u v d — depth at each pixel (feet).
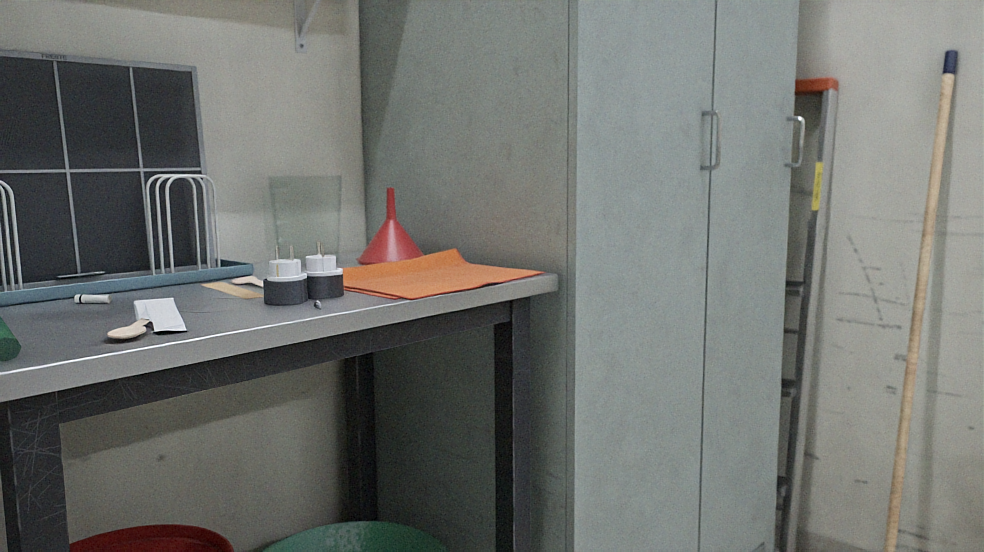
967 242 5.759
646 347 4.509
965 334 5.835
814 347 6.587
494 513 4.546
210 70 4.221
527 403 4.042
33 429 2.374
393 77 4.707
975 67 5.608
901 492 5.686
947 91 5.632
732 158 5.038
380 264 3.889
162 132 3.934
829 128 6.165
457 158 4.426
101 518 4.033
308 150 4.701
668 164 4.494
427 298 3.339
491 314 3.807
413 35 4.552
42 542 2.424
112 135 3.764
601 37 3.931
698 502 5.141
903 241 6.041
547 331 4.127
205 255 4.297
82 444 3.930
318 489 4.987
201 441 4.384
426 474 4.914
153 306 3.117
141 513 4.179
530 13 3.969
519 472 4.048
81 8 3.743
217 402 4.430
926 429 6.085
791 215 6.591
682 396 4.862
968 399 5.871
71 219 3.641
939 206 5.853
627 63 4.112
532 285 3.829
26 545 2.392
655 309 4.540
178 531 3.671
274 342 2.823
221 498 4.505
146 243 3.890
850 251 6.308
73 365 2.343
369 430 4.925
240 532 4.615
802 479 6.786
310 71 4.662
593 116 3.945
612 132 4.074
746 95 5.092
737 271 5.237
